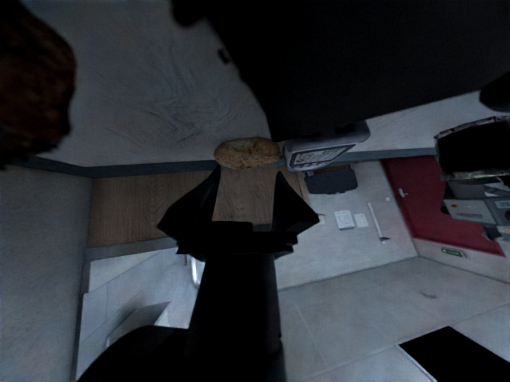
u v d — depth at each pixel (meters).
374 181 2.658
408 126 0.175
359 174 2.646
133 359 0.080
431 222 2.209
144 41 0.058
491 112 0.162
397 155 0.343
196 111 0.104
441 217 2.087
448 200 1.260
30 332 0.189
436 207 2.124
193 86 0.082
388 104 0.068
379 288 1.746
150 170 0.235
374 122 0.154
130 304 0.334
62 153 0.143
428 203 2.208
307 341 1.213
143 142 0.140
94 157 0.161
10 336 0.174
